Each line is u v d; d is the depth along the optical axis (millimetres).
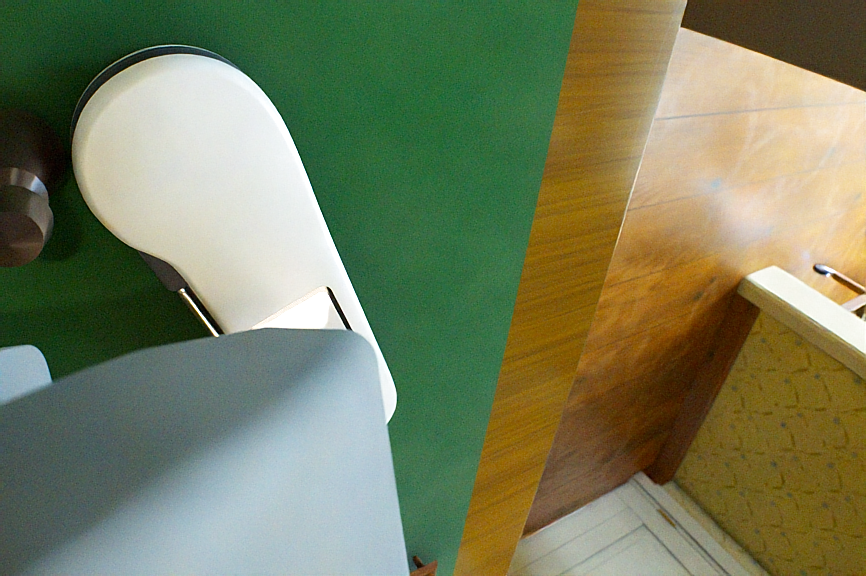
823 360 1978
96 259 154
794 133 1807
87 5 121
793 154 1877
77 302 157
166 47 130
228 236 150
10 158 113
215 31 139
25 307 150
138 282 164
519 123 205
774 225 2083
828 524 2069
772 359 2156
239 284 159
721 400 2400
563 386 325
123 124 122
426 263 219
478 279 239
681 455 2639
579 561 2345
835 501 2030
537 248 248
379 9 157
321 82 160
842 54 741
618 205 262
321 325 183
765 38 830
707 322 2218
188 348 65
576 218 251
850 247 2684
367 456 55
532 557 2344
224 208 145
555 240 252
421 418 271
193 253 147
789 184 1976
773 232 2110
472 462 318
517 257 244
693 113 1475
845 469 1976
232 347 65
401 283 218
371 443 59
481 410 294
